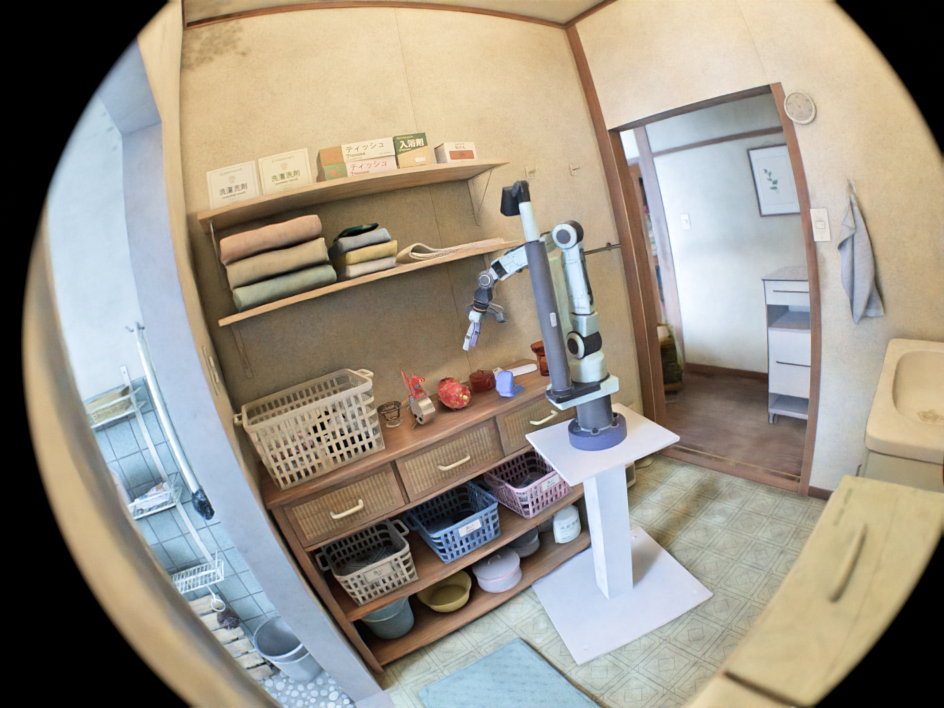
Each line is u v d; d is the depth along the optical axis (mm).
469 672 1087
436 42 1391
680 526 1604
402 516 1485
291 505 960
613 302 2026
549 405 1407
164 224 671
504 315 1177
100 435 852
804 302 1770
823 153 1055
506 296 1680
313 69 1152
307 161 1051
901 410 841
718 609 1104
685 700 798
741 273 2653
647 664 984
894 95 715
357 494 1062
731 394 2665
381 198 1364
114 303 875
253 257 981
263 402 1166
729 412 2437
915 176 775
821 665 228
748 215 2456
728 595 1146
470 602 1394
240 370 1151
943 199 706
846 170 1004
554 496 1515
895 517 349
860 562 324
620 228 1988
